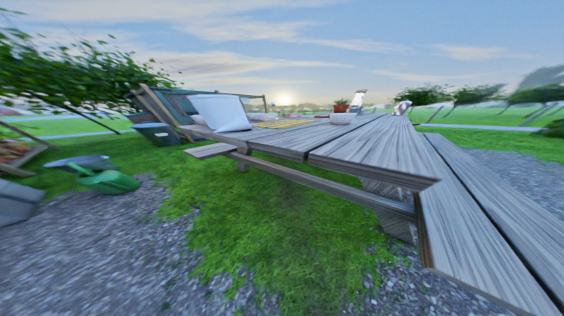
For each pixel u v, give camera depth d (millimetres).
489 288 180
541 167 1128
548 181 922
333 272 432
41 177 1098
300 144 207
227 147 869
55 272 445
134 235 573
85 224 633
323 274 428
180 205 748
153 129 1743
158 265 460
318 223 617
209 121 348
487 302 361
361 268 442
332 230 581
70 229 607
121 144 2146
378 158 145
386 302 364
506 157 1354
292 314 346
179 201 781
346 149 178
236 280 416
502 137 2190
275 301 370
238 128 327
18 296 388
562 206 695
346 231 575
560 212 657
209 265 458
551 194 789
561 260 210
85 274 438
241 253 494
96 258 485
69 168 978
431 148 778
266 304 364
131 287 404
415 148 177
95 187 770
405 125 395
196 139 2123
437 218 293
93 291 396
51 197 838
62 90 2007
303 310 352
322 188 506
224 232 580
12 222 639
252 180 998
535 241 240
